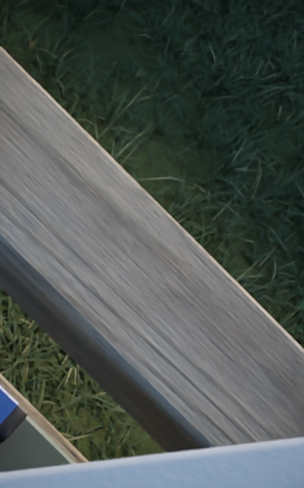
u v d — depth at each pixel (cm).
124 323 42.1
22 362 185.0
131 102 231.0
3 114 44.1
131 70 240.4
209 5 264.7
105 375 42.4
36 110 45.1
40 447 54.3
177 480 5.9
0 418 48.6
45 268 41.5
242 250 231.5
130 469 6.1
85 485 6.0
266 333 45.5
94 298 41.9
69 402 190.7
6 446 53.4
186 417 41.4
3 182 42.5
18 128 44.2
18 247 41.3
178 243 45.5
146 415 42.4
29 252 41.4
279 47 275.2
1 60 45.5
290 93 260.0
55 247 42.2
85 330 41.2
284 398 44.3
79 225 43.3
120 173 45.8
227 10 271.9
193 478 5.9
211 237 226.0
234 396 43.0
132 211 45.1
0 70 45.2
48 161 44.1
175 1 258.4
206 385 42.6
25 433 54.3
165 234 45.4
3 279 42.7
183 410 41.5
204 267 45.6
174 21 256.3
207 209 229.4
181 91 247.4
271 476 5.7
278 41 272.3
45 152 44.3
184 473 5.9
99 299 42.0
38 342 192.8
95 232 43.6
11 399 49.3
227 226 229.9
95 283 42.3
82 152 45.3
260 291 226.3
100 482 6.0
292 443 6.1
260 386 44.0
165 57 247.6
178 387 41.9
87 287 42.0
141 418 42.9
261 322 45.7
